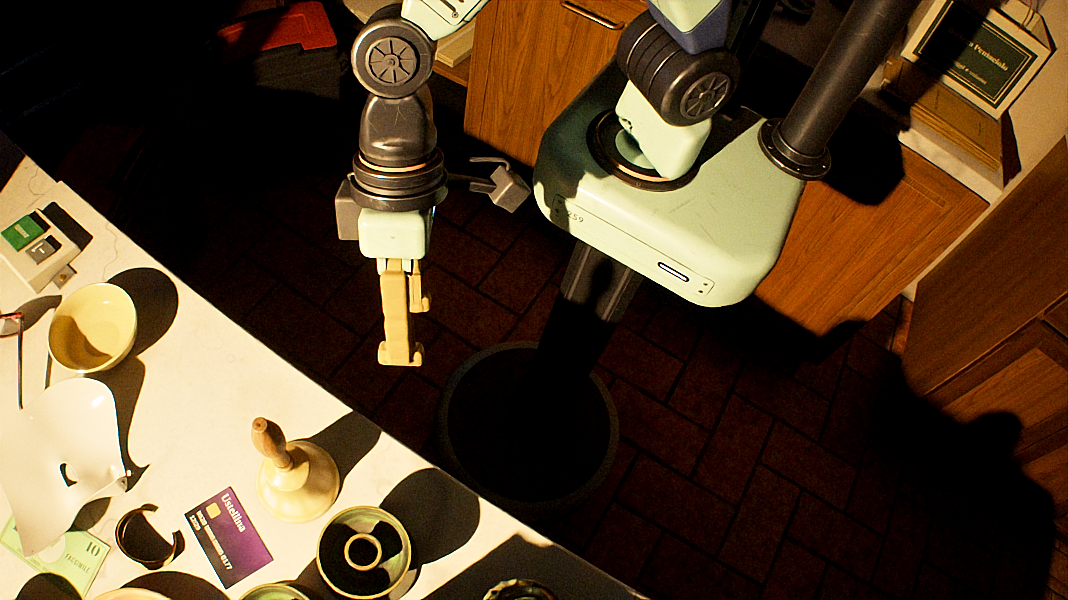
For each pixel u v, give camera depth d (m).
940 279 1.787
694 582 1.449
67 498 0.507
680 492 1.571
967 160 1.064
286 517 0.547
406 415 1.579
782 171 0.628
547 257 1.899
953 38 1.123
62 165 1.217
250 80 1.511
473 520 0.581
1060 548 1.595
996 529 1.613
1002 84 1.118
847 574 1.500
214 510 0.544
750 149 0.637
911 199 1.183
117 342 0.608
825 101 0.563
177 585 0.501
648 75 0.501
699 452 1.639
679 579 1.450
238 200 1.849
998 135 1.103
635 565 1.456
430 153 0.422
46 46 2.130
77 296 0.600
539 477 1.339
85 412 0.554
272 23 1.561
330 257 1.790
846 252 1.379
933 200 1.156
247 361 0.629
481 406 1.406
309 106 1.694
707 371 1.772
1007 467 1.478
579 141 0.602
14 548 0.479
